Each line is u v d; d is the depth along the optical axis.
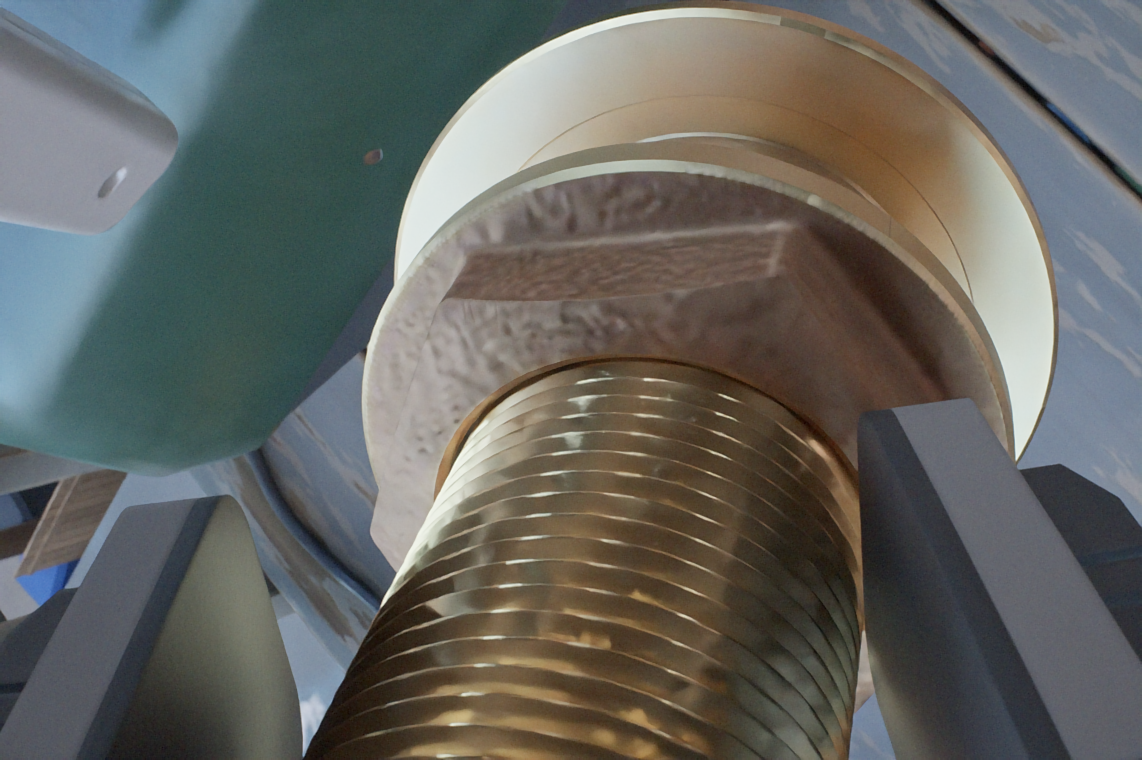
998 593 0.060
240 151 0.284
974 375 0.099
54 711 0.062
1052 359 0.121
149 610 0.070
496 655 0.072
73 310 0.296
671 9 0.112
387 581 0.577
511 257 0.101
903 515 0.072
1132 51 0.386
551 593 0.075
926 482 0.071
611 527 0.080
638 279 0.093
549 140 0.121
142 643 0.067
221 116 0.273
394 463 0.104
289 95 0.279
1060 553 0.062
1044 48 0.401
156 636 0.067
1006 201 0.113
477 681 0.070
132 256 0.290
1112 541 0.070
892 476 0.074
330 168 0.304
